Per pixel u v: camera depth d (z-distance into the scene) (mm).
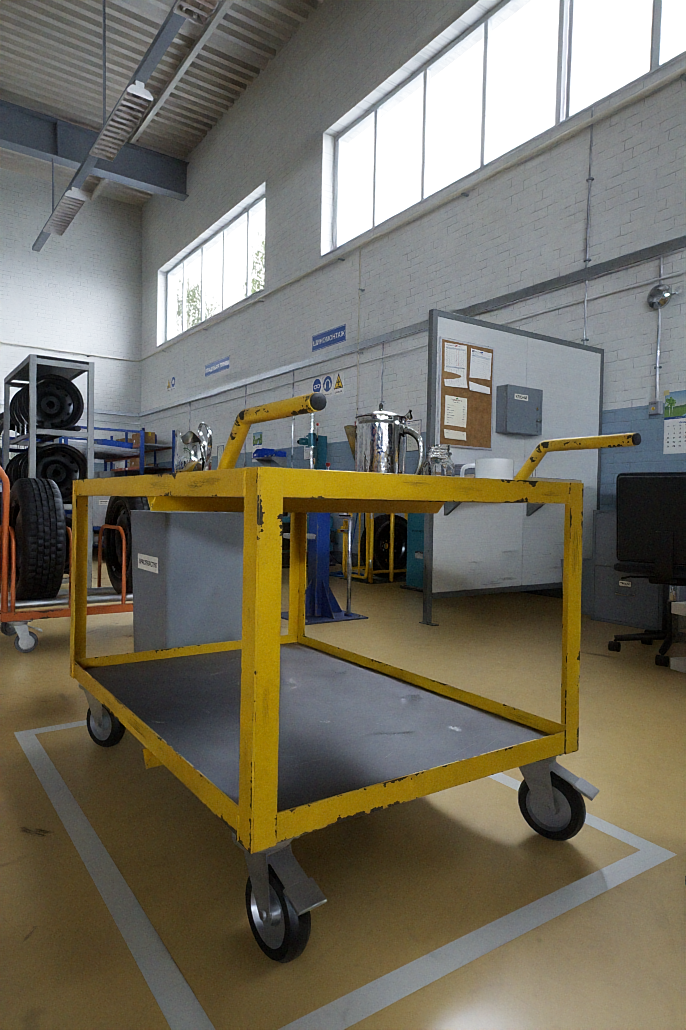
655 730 2182
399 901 1219
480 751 1392
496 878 1301
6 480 3051
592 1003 989
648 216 4678
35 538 3038
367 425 1517
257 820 1013
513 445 4389
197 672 1983
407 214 6829
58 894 1228
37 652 3109
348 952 1082
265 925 1084
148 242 13590
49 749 1921
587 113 5096
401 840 1436
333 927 1143
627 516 3139
